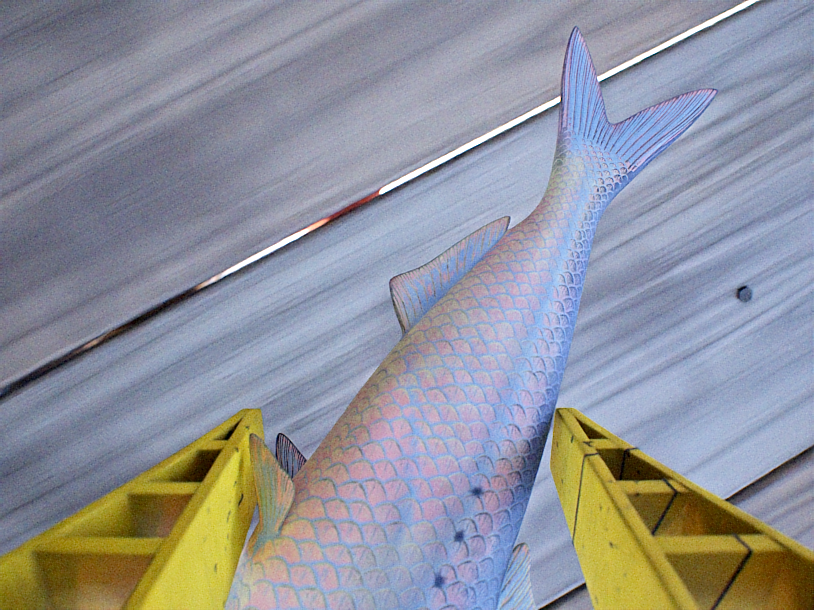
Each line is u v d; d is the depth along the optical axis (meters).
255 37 0.224
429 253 0.246
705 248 0.265
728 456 0.284
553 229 0.123
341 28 0.228
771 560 0.075
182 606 0.076
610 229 0.257
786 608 0.076
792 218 0.270
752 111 0.259
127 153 0.224
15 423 0.232
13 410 0.231
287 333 0.243
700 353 0.273
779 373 0.281
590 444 0.103
